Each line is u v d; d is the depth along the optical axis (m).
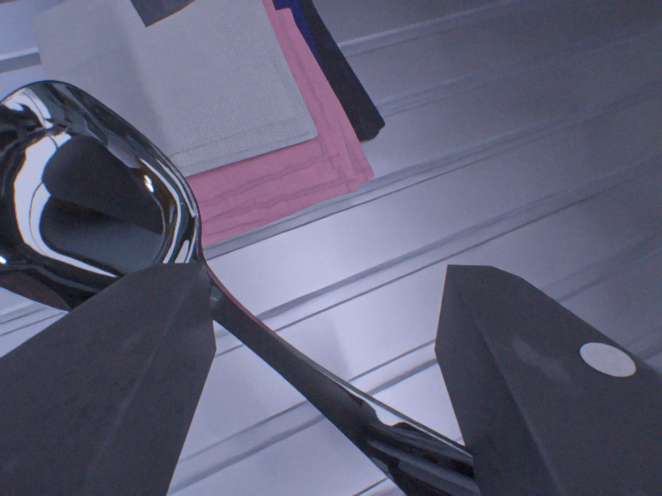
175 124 0.207
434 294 0.218
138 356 0.069
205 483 0.178
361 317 0.209
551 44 0.282
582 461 0.054
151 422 0.068
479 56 0.270
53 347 0.071
